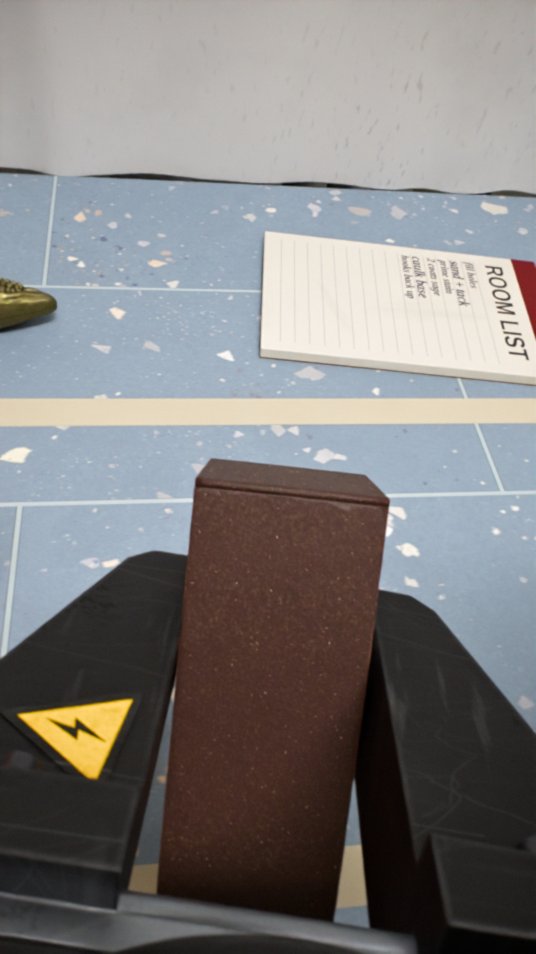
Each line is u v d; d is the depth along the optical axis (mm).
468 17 502
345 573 141
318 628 143
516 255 558
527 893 93
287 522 140
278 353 451
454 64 527
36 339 442
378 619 155
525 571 378
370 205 578
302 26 494
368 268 511
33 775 96
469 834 108
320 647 143
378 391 448
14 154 545
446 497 402
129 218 530
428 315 486
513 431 440
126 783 97
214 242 524
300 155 570
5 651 320
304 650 143
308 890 151
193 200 554
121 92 518
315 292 488
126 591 148
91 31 482
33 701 116
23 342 439
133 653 131
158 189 558
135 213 535
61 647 129
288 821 149
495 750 125
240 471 156
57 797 93
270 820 149
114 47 493
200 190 564
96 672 125
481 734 128
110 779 105
